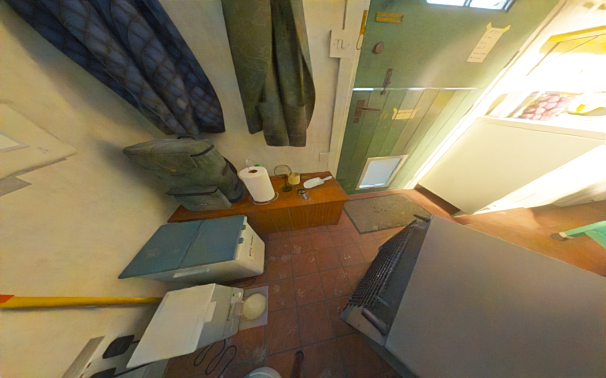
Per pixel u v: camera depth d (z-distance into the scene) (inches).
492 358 9.44
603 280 13.24
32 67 15.12
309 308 27.71
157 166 20.09
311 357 22.61
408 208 50.71
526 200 43.99
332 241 40.08
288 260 35.60
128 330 18.78
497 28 23.84
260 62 18.72
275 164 38.42
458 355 9.56
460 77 29.05
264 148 34.02
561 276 13.55
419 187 61.50
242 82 20.50
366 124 33.75
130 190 22.18
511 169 32.97
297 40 18.18
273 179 39.04
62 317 14.06
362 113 31.44
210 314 18.13
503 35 24.77
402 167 49.09
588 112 35.17
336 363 22.09
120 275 18.13
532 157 29.87
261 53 18.12
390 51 23.80
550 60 28.20
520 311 11.43
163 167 20.31
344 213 49.10
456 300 12.06
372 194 57.99
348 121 32.35
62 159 12.24
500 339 10.16
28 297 11.62
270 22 16.55
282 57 19.87
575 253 36.68
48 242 14.10
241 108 26.56
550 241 39.55
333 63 23.73
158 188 26.91
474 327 10.68
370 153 41.39
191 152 19.31
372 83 27.11
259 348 23.43
